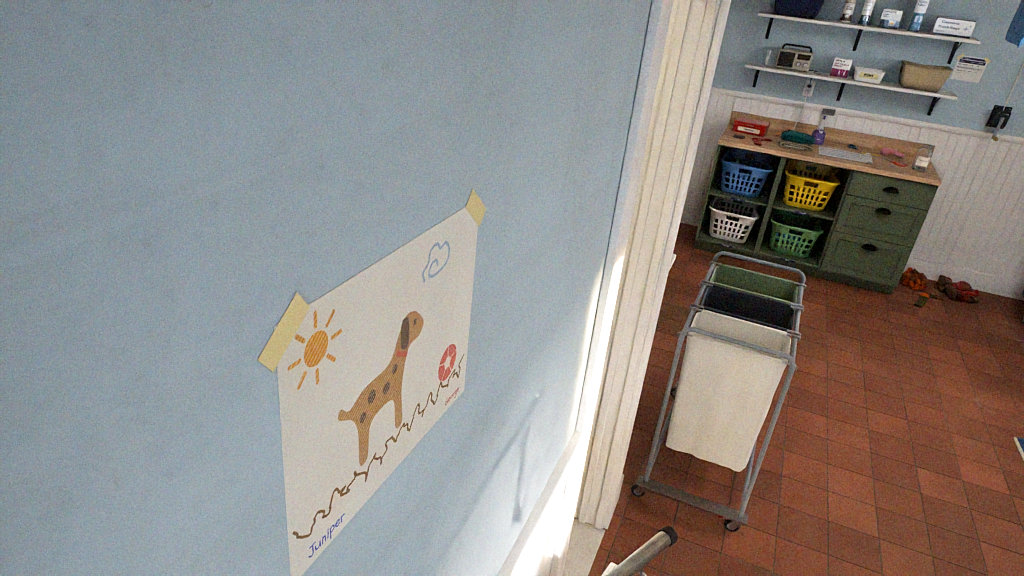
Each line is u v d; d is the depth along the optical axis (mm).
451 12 482
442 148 524
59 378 268
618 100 1029
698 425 2739
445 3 470
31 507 272
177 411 333
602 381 2476
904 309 4850
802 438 3420
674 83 1951
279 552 458
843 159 4794
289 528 461
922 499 3109
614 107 1017
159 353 313
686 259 5267
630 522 2811
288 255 382
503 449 941
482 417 809
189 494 358
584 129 893
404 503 647
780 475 3161
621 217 1225
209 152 309
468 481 825
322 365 445
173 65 279
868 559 2761
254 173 339
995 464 3387
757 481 3106
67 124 244
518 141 675
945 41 4730
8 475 259
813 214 4968
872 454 3362
